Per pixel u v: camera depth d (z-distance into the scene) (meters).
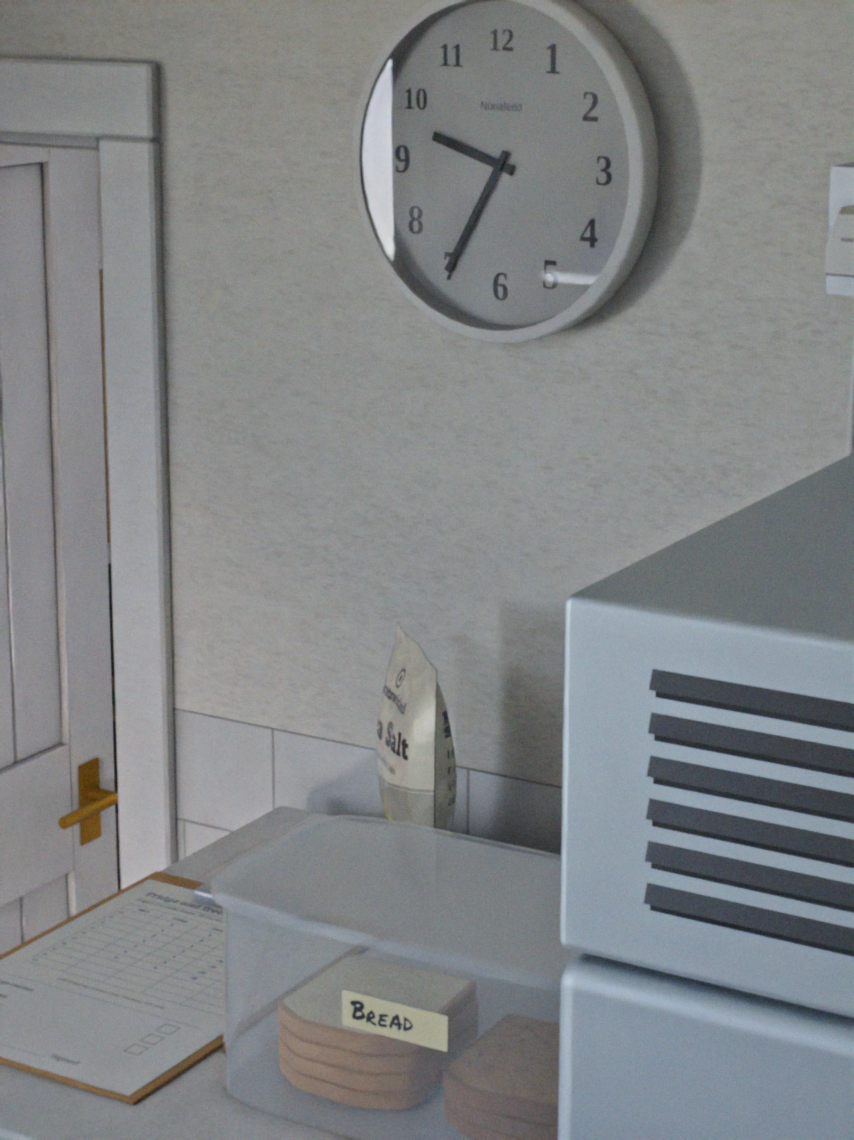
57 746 3.393
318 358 2.005
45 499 3.308
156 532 2.111
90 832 3.463
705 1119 1.138
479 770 2.003
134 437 2.103
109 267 2.080
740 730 1.091
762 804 1.092
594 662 1.124
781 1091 1.113
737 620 1.085
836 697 1.063
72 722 3.402
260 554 2.077
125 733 2.177
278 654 2.089
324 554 2.042
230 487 2.080
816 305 1.767
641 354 1.849
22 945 1.776
